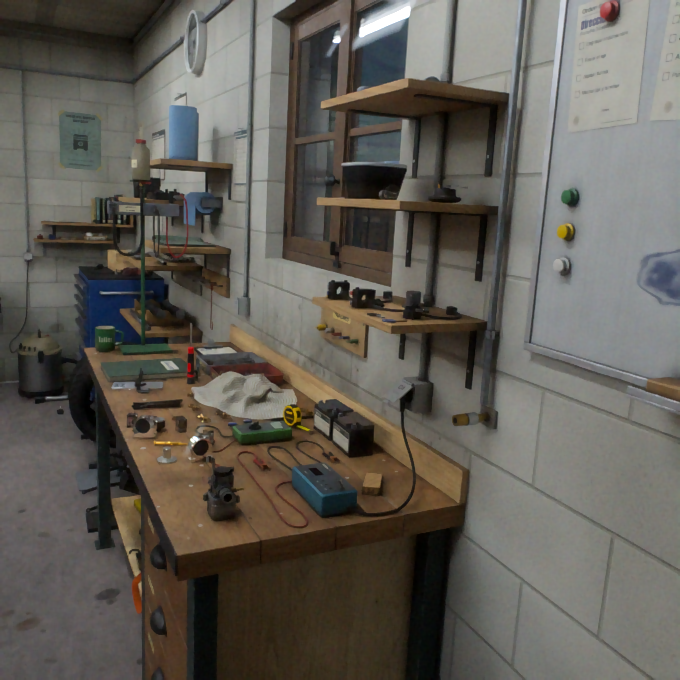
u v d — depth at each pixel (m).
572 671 1.233
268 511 1.417
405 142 1.683
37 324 5.302
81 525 3.103
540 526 1.295
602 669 1.168
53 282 5.292
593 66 1.116
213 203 3.140
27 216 5.103
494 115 1.365
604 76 1.096
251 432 1.792
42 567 2.742
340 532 1.374
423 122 1.607
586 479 1.184
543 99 1.244
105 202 5.344
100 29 4.933
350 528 1.383
